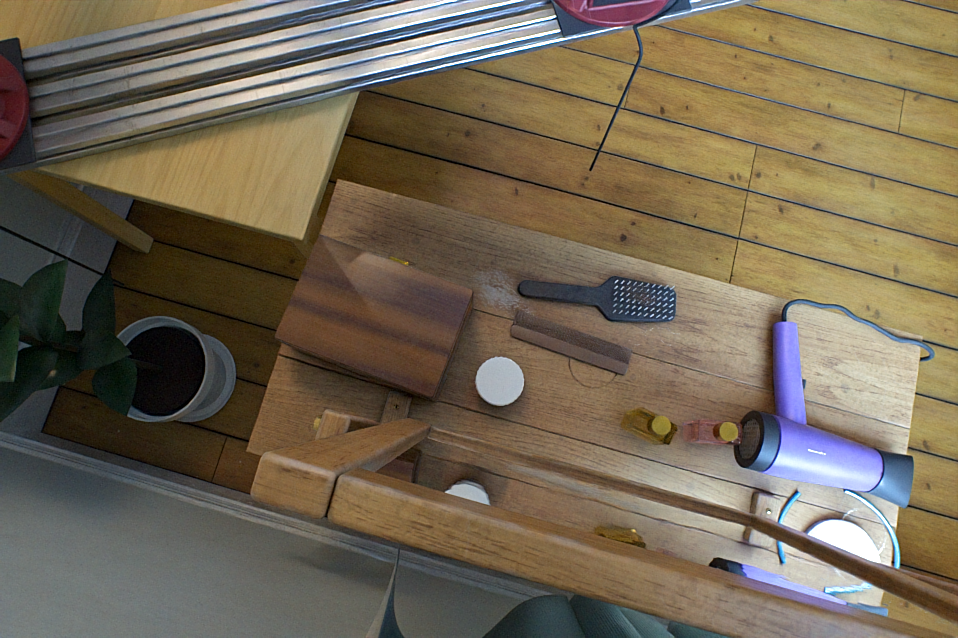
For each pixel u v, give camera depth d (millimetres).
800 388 871
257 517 1405
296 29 940
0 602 663
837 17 1884
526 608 733
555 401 909
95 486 1301
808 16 1883
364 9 981
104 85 927
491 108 1813
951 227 1760
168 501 1358
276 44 943
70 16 986
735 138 1808
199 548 1071
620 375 917
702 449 898
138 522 1122
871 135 1811
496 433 899
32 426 1584
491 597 1324
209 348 1478
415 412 904
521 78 1832
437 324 829
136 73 926
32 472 1266
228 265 1716
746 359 923
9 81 896
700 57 1853
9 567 760
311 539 1392
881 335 932
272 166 941
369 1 966
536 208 1757
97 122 910
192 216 1742
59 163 939
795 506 884
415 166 1777
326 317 830
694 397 912
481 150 1788
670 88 1832
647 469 892
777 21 1879
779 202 1768
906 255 1742
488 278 943
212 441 1626
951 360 1687
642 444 899
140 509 1219
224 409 1642
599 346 921
